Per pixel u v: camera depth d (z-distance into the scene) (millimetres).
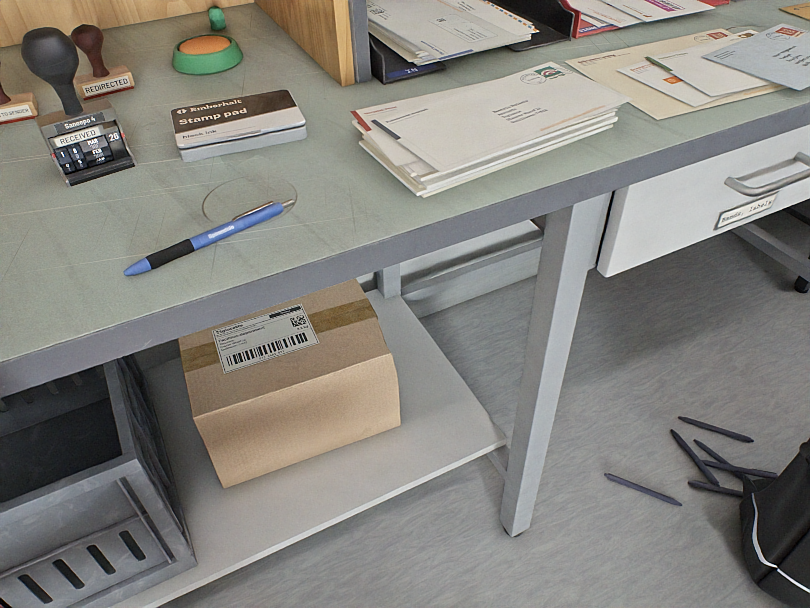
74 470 1019
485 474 1202
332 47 665
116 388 793
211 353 958
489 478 1195
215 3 880
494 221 519
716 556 1072
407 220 493
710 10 825
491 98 583
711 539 1094
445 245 509
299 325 994
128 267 446
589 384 1358
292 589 1051
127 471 720
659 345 1436
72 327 414
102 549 799
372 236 479
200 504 977
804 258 1403
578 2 838
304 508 967
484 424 1073
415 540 1108
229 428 909
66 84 513
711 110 615
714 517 1124
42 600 866
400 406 1107
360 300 1035
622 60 708
